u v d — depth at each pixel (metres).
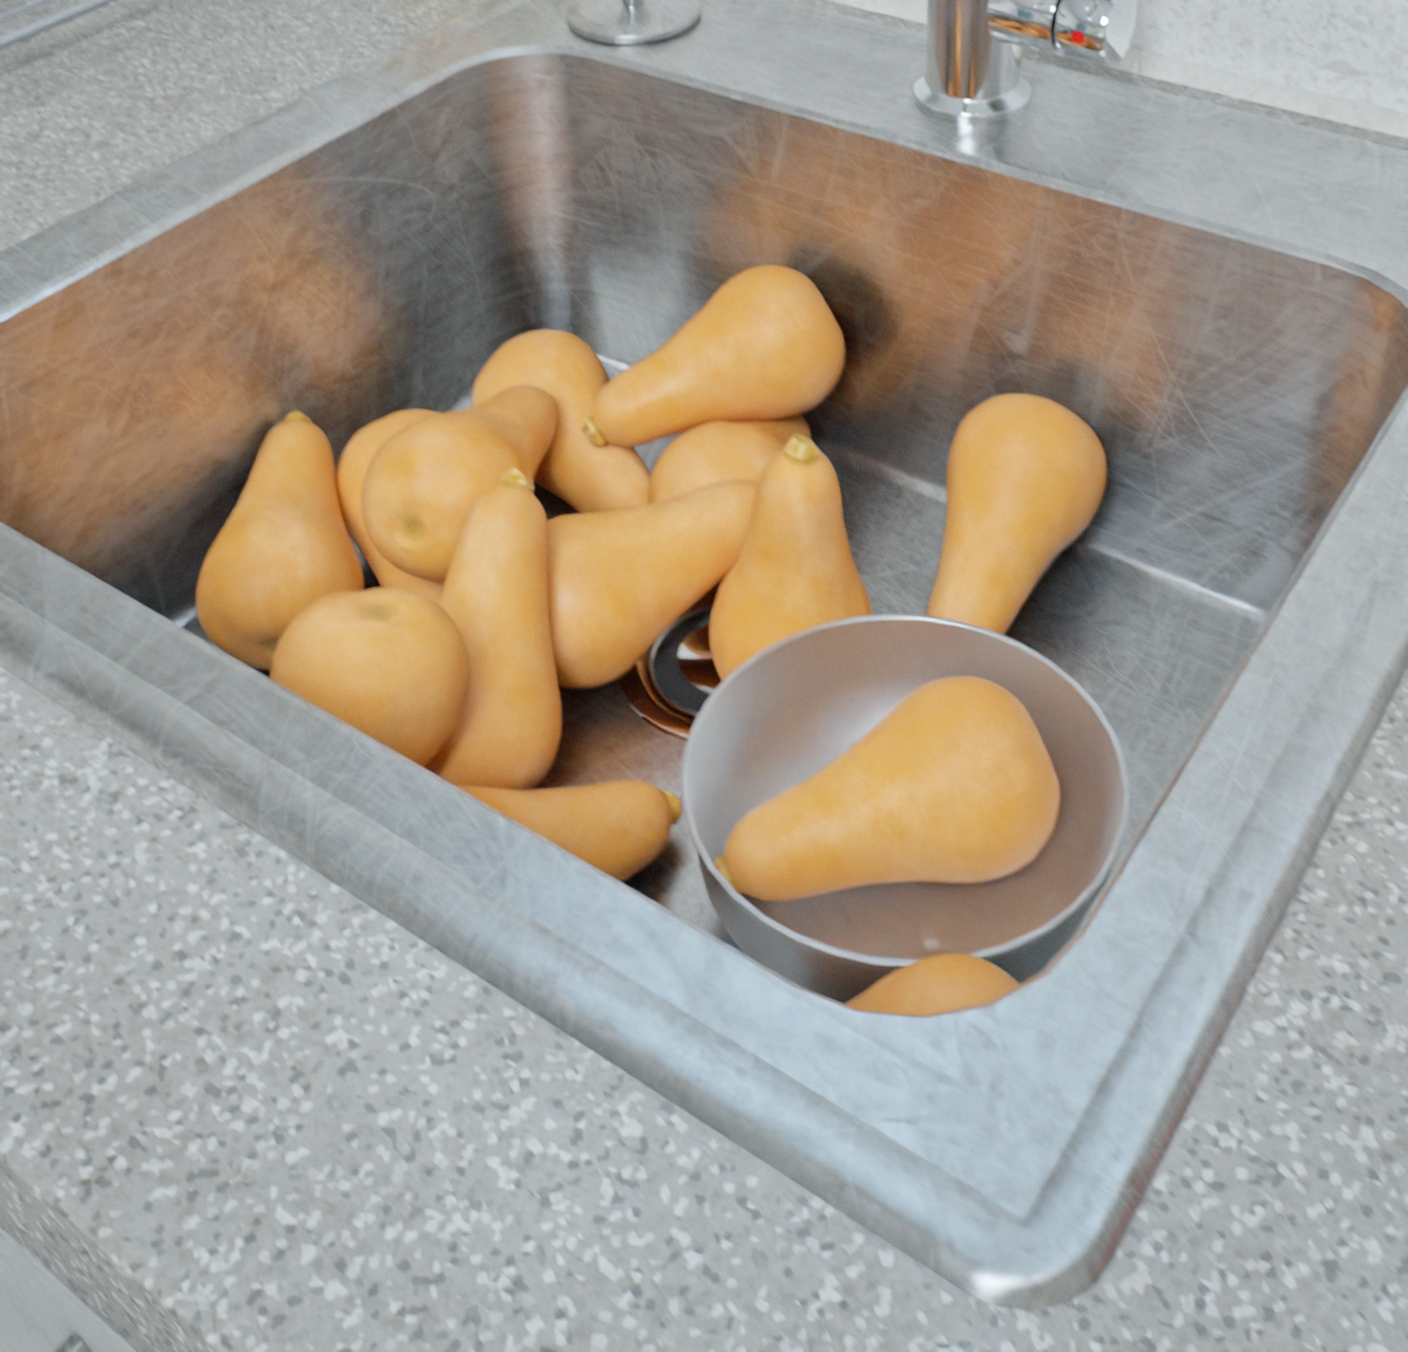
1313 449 0.712
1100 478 0.741
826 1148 0.377
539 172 0.901
